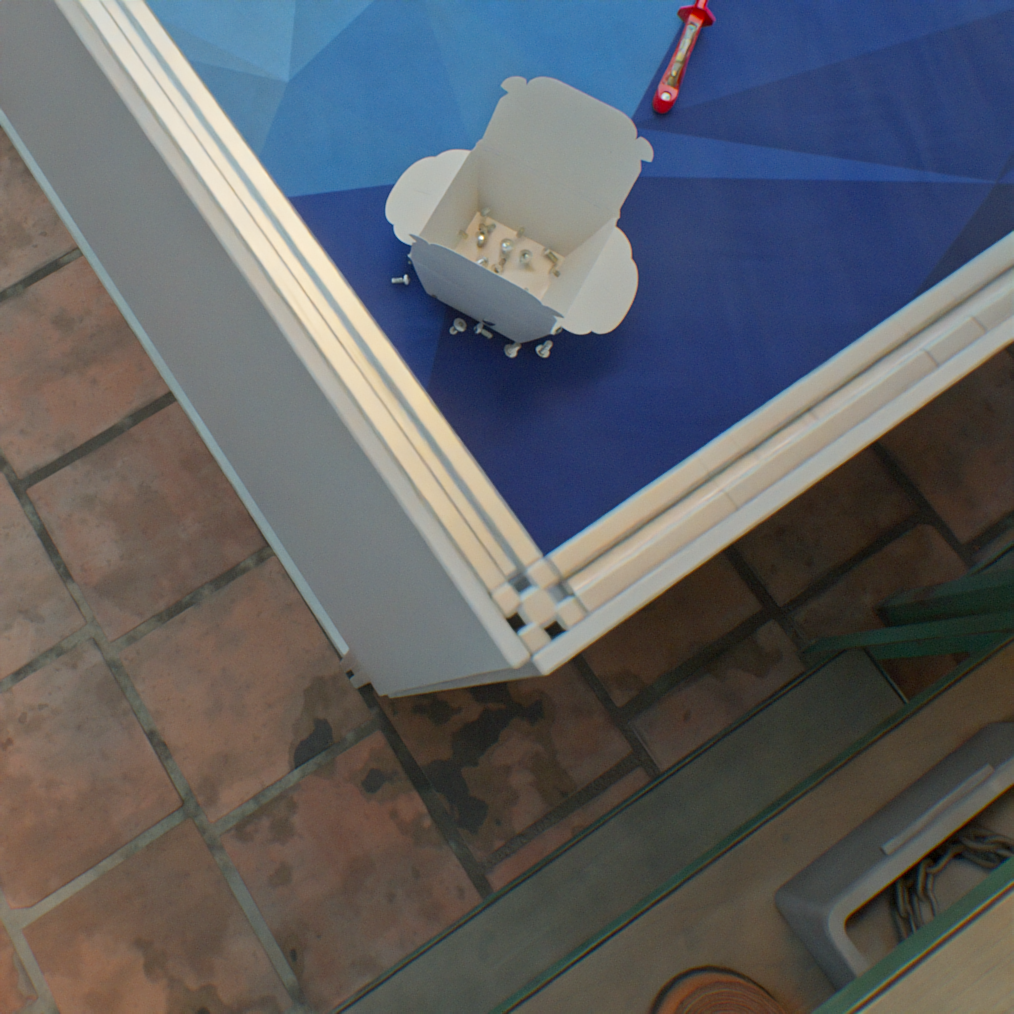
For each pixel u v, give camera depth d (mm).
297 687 1599
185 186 372
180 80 384
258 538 1667
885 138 1083
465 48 1120
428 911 1506
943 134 1084
